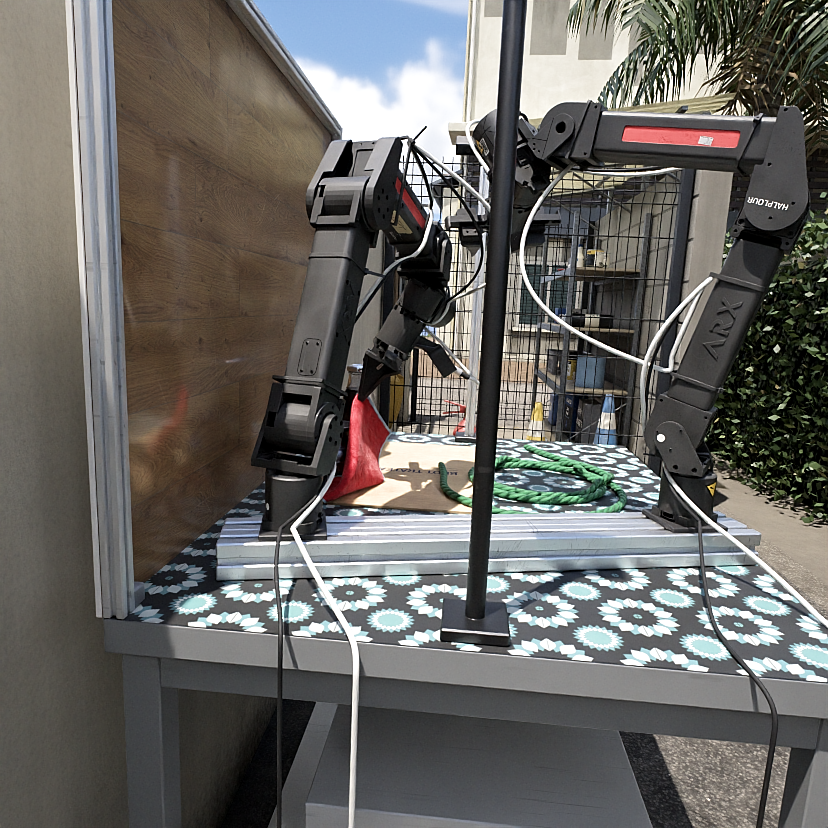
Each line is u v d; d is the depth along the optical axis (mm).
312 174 1163
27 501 607
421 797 704
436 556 671
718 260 2967
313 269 683
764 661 527
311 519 650
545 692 524
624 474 1125
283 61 907
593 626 573
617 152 714
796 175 612
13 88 558
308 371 657
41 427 621
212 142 718
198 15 665
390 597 612
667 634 564
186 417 693
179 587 614
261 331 928
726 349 678
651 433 727
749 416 4257
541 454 1232
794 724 520
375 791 710
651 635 561
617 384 4209
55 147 619
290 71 945
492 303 503
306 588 623
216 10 708
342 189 687
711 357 687
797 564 2693
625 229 4240
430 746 786
